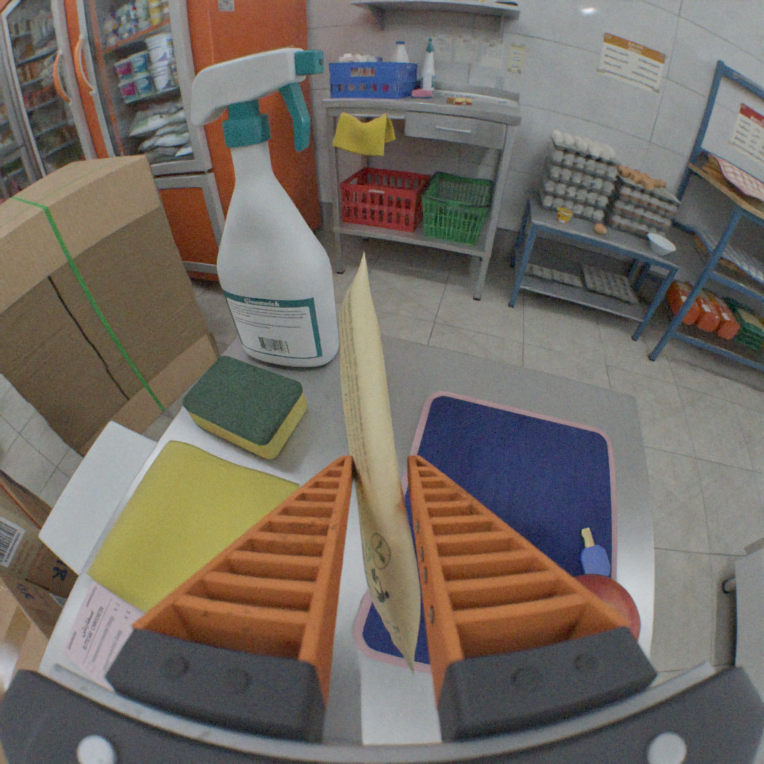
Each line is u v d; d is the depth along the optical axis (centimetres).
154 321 100.4
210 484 24.3
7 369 59.0
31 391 67.3
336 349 34.5
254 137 19.1
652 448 109.7
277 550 7.9
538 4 86.4
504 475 26.6
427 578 7.1
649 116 104.6
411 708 15.9
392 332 147.3
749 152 88.8
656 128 107.0
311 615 5.4
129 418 103.3
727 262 104.0
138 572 18.8
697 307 121.4
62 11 54.7
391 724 15.1
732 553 78.1
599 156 111.1
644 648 16.7
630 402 31.8
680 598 72.6
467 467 27.1
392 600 10.1
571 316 158.9
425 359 35.2
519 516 24.3
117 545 18.8
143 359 101.5
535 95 119.2
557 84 111.8
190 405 27.0
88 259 71.6
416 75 124.5
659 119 103.2
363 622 19.4
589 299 147.5
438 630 5.4
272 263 25.3
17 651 22.8
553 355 140.5
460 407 31.0
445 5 89.6
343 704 16.0
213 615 5.3
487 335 147.5
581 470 26.7
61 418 79.0
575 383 33.4
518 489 25.8
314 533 8.7
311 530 8.7
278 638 5.4
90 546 43.8
